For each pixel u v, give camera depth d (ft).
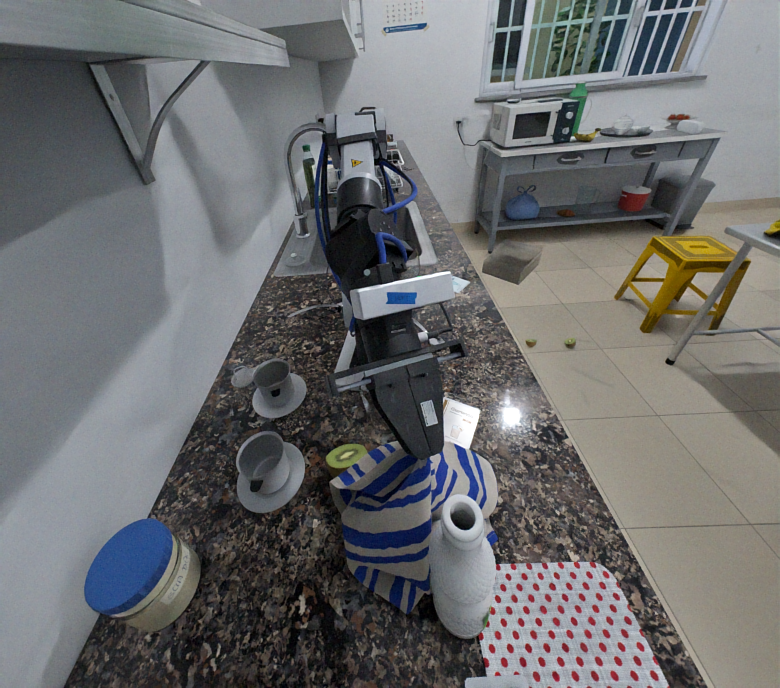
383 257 0.885
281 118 4.016
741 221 8.879
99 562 1.012
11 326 0.945
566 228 9.451
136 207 1.473
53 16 0.394
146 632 1.096
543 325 6.154
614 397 4.759
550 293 6.956
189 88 1.982
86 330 1.183
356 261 1.067
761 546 3.240
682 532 3.386
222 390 1.945
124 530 1.081
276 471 1.361
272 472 1.341
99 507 1.185
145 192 1.538
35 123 1.053
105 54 1.088
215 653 1.042
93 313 1.216
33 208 1.029
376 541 1.004
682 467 3.901
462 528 0.914
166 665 1.029
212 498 1.437
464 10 6.893
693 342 5.491
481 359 1.970
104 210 1.298
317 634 1.057
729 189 9.109
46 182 1.076
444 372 1.911
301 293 2.752
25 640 0.925
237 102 2.696
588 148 7.019
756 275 6.852
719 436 4.165
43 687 0.962
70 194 1.157
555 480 1.376
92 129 1.268
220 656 1.035
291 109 4.571
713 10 7.056
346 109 7.971
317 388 1.895
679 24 10.846
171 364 1.637
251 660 1.022
